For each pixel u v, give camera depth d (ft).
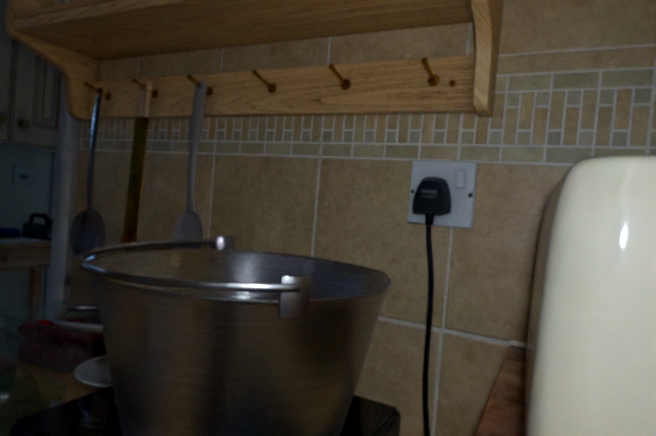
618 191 0.692
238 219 2.466
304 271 2.129
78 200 3.075
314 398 1.330
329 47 2.230
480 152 1.900
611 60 1.692
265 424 1.272
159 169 2.736
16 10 2.511
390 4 1.806
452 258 1.949
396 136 2.069
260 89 2.328
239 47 2.474
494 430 1.078
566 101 1.760
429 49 2.001
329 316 1.268
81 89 2.884
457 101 1.880
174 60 2.689
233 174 2.484
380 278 1.806
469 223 1.887
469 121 1.921
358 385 2.140
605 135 1.698
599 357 0.688
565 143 1.758
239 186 2.465
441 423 1.964
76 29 2.407
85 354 2.544
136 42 2.540
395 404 2.057
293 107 2.238
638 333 0.666
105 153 2.957
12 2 2.494
